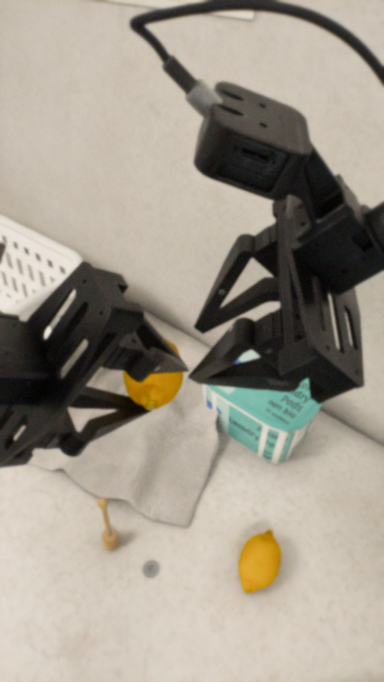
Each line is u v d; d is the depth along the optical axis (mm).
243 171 205
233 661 503
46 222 1050
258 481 665
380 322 611
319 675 494
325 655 508
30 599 548
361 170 525
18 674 493
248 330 255
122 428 728
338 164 539
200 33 569
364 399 697
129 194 811
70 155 865
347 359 229
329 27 171
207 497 646
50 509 632
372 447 709
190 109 636
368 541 601
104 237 929
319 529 613
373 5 439
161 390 337
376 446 711
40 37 756
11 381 251
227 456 696
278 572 572
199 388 788
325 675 494
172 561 581
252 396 655
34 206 1048
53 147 887
